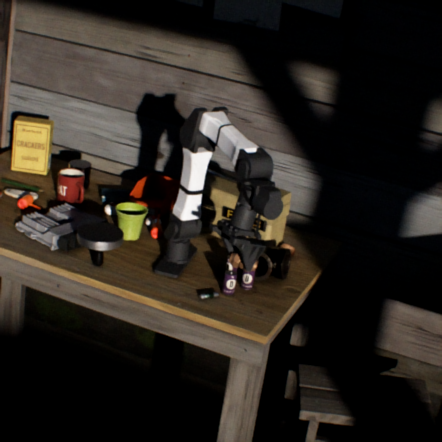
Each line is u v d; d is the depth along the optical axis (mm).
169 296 2537
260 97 3032
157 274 2642
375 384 2877
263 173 2355
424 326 3062
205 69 3072
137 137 3242
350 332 3169
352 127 2949
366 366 3186
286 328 3255
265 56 2982
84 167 3038
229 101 3076
